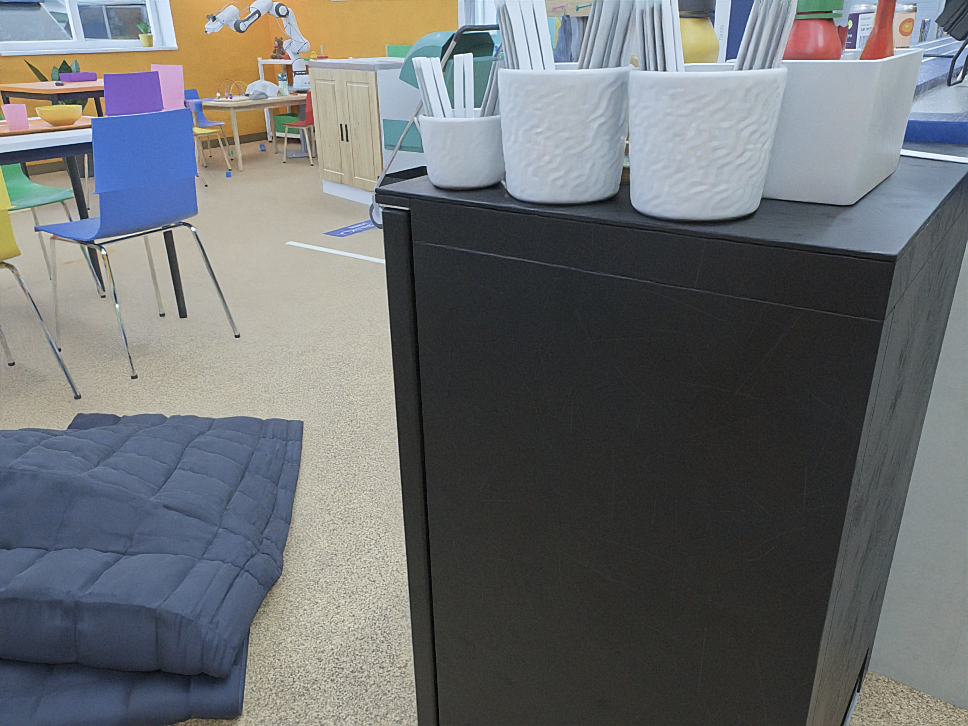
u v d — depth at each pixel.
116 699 1.278
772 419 0.679
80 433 1.839
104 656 1.291
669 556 0.795
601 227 0.714
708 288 0.673
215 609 1.331
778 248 0.627
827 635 0.754
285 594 1.597
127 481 1.590
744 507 0.725
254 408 2.378
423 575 1.052
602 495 0.820
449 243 0.827
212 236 4.351
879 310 0.599
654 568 0.812
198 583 1.365
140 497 1.553
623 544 0.826
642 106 0.669
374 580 1.630
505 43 0.743
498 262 0.797
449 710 1.119
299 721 1.308
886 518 1.014
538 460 0.857
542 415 0.831
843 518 0.673
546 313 0.783
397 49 6.668
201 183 5.833
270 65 7.851
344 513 1.856
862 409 0.632
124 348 2.581
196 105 6.252
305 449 2.140
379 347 2.805
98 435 1.837
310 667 1.415
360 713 1.319
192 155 2.638
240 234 4.380
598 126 0.726
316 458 2.094
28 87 4.735
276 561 1.571
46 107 2.860
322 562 1.689
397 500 1.901
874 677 1.370
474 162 0.822
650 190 0.691
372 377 2.567
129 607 1.291
